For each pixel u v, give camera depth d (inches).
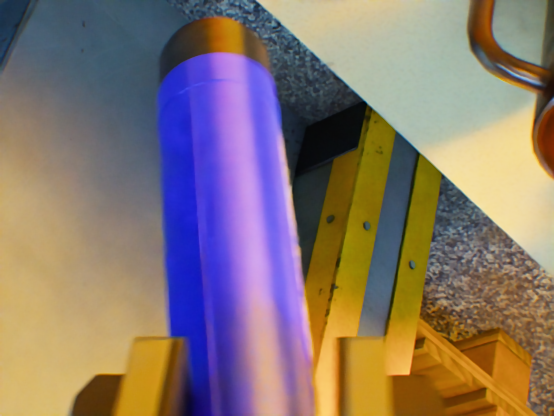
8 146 56.27
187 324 7.44
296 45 67.68
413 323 65.90
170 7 66.99
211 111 8.57
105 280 58.05
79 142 59.45
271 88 9.10
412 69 25.58
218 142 8.35
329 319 61.14
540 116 20.43
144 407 6.20
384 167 68.24
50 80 59.29
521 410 83.28
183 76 8.91
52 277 55.86
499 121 26.24
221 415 6.87
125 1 64.62
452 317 84.54
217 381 7.03
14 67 57.90
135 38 64.37
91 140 60.05
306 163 70.25
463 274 80.58
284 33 67.16
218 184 8.08
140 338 6.75
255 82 8.91
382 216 67.04
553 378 88.02
